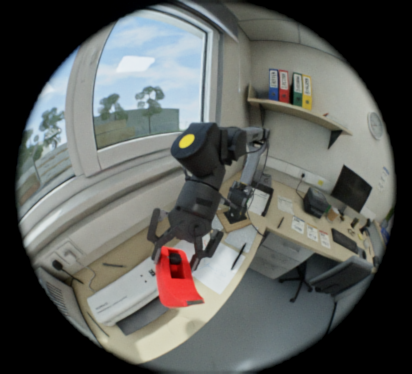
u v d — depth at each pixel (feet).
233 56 1.265
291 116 2.239
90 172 0.668
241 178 1.434
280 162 3.042
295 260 1.652
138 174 0.985
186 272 0.509
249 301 1.965
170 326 0.410
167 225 1.572
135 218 1.136
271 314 1.345
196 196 0.541
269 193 2.716
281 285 2.182
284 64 1.255
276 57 1.215
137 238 1.293
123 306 0.369
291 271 2.531
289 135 2.581
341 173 1.365
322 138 1.815
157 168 1.146
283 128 2.610
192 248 1.280
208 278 0.947
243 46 1.194
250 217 1.774
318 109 1.469
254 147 1.340
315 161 2.279
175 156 0.452
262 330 0.902
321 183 2.234
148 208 1.263
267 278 2.562
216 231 0.660
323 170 2.153
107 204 0.901
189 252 1.227
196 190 0.549
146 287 0.621
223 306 1.922
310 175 2.458
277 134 2.836
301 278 1.906
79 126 0.402
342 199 1.469
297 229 1.653
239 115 2.547
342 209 1.719
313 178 2.409
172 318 0.500
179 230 0.549
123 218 0.995
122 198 1.017
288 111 1.979
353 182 1.061
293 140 2.560
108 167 0.837
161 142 1.255
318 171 2.302
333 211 1.513
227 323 1.387
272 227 1.784
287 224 1.809
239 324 1.301
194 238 0.591
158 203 1.375
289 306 1.352
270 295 1.979
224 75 1.451
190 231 0.588
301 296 1.475
